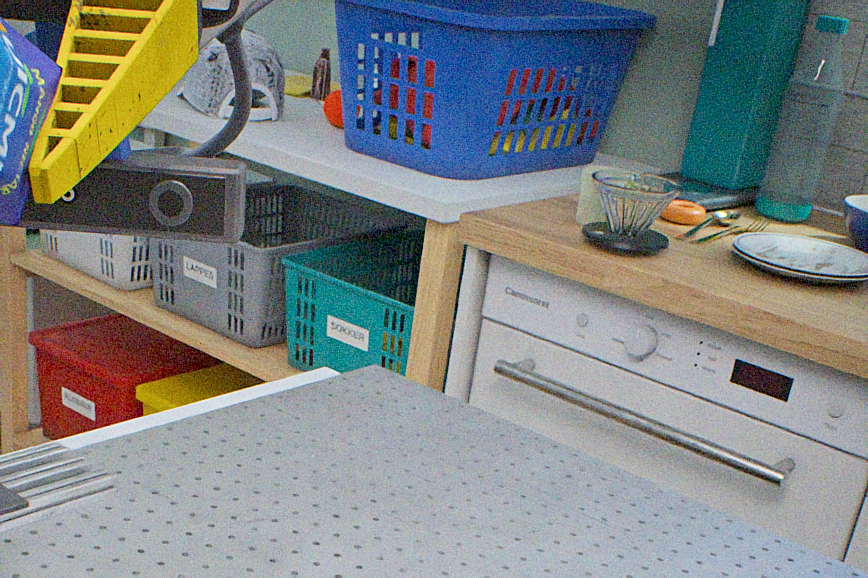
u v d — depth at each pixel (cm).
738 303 153.8
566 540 114.0
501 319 183.9
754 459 158.0
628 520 118.9
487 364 188.4
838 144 200.3
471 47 183.6
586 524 117.2
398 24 212.4
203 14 42.3
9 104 30.9
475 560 108.9
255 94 236.7
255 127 215.4
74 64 36.9
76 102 36.7
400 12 186.8
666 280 159.4
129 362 267.1
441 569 106.8
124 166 51.7
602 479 126.9
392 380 144.1
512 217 179.0
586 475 126.9
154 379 263.3
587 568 109.8
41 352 275.4
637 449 175.0
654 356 168.7
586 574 109.3
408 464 124.6
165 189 51.9
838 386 152.9
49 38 47.0
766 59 191.4
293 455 123.6
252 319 228.4
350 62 198.9
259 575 102.7
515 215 180.2
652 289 161.1
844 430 153.9
